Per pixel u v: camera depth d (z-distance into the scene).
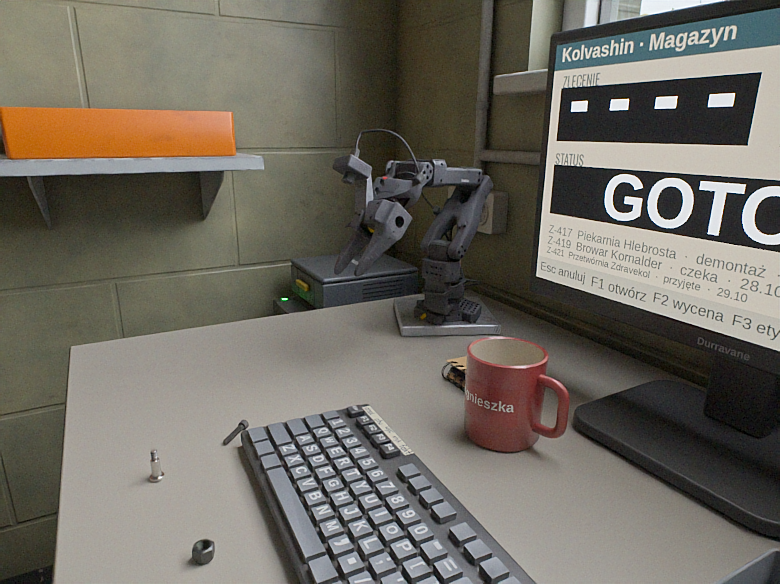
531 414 0.526
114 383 0.676
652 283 0.556
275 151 1.181
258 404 0.627
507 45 0.929
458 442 0.552
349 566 0.364
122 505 0.457
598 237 0.606
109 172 0.809
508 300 1.019
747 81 0.453
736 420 0.545
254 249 1.217
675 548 0.413
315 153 1.224
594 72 0.579
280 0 1.105
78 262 1.061
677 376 0.706
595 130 0.588
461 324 0.841
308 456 0.490
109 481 0.488
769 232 0.455
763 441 0.528
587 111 0.594
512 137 0.949
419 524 0.403
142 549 0.409
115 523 0.436
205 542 0.402
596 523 0.439
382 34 1.223
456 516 0.421
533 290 0.707
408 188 0.683
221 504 0.459
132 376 0.696
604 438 0.542
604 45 0.564
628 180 0.563
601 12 0.864
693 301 0.521
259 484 0.471
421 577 0.358
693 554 0.407
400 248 1.363
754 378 0.524
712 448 0.516
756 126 0.452
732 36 0.458
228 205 1.165
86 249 1.061
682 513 0.451
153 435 0.562
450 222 0.823
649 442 0.525
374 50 1.224
